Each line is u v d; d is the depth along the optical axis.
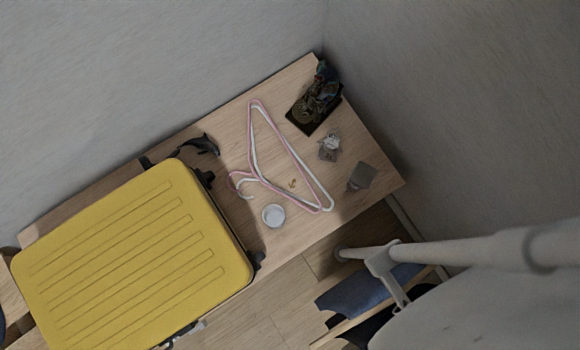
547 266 0.301
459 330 0.486
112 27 0.700
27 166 0.912
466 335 0.453
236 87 1.198
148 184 0.954
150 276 0.916
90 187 1.174
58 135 0.886
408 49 0.858
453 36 0.703
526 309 0.408
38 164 0.936
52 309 0.901
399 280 0.956
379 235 1.584
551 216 0.732
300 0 0.984
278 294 1.544
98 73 0.787
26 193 1.014
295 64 1.244
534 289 0.433
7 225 1.092
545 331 0.335
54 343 0.887
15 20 0.543
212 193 1.171
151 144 1.206
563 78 0.527
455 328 0.499
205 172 1.121
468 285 0.565
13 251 1.272
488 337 0.404
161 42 0.819
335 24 1.112
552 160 0.648
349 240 1.581
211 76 1.057
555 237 0.281
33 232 1.150
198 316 0.902
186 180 0.956
